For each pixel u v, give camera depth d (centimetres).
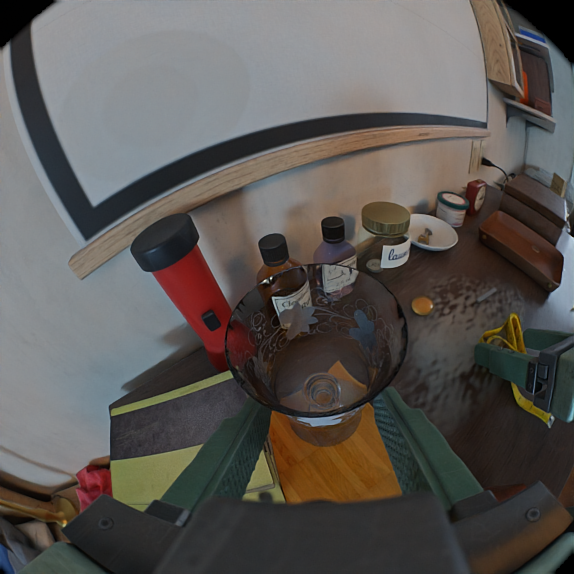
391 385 21.9
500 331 21.6
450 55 16.9
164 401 20.0
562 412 6.2
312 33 12.0
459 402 18.5
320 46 13.4
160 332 28.1
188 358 29.3
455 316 24.9
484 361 18.1
